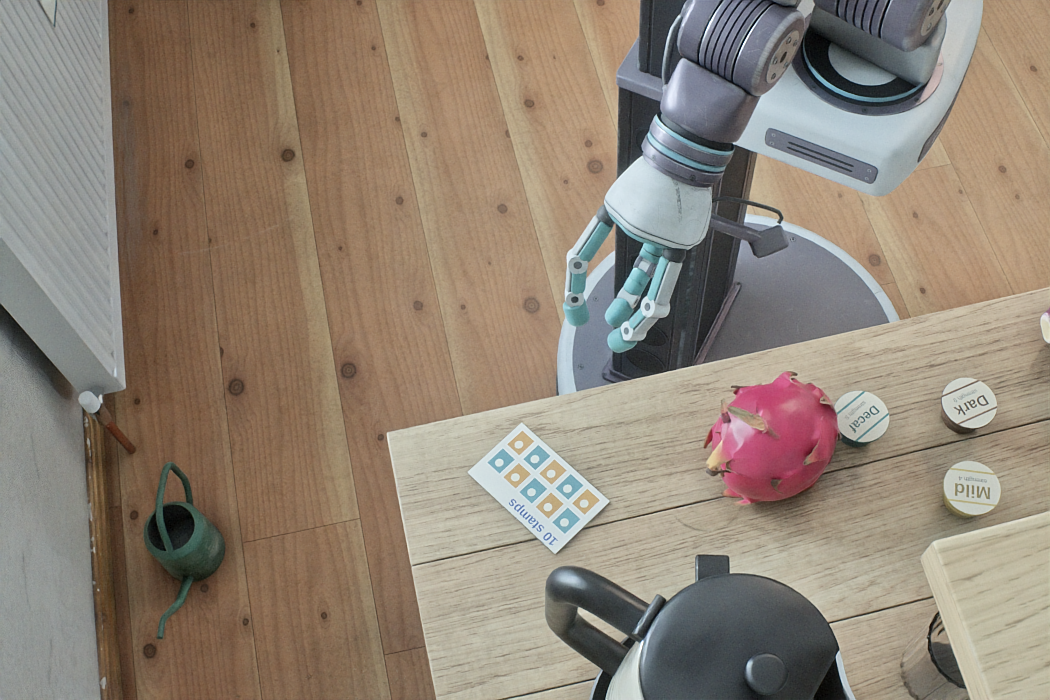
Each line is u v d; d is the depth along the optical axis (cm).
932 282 203.3
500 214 214.9
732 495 93.7
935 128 108.7
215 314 208.7
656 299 84.0
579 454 97.9
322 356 203.6
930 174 213.8
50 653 157.5
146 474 195.2
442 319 205.5
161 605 184.5
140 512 192.1
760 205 84.5
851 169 109.4
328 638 180.7
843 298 175.7
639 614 70.8
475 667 90.3
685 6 79.1
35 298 160.5
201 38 239.7
